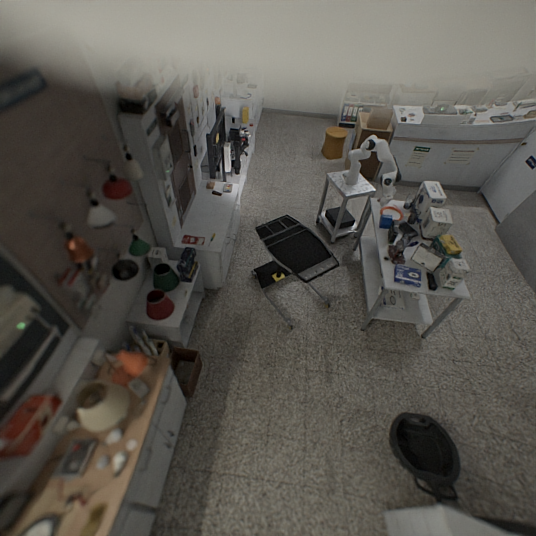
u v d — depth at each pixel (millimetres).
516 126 4177
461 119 4112
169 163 2417
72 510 1505
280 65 202
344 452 2482
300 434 2547
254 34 193
